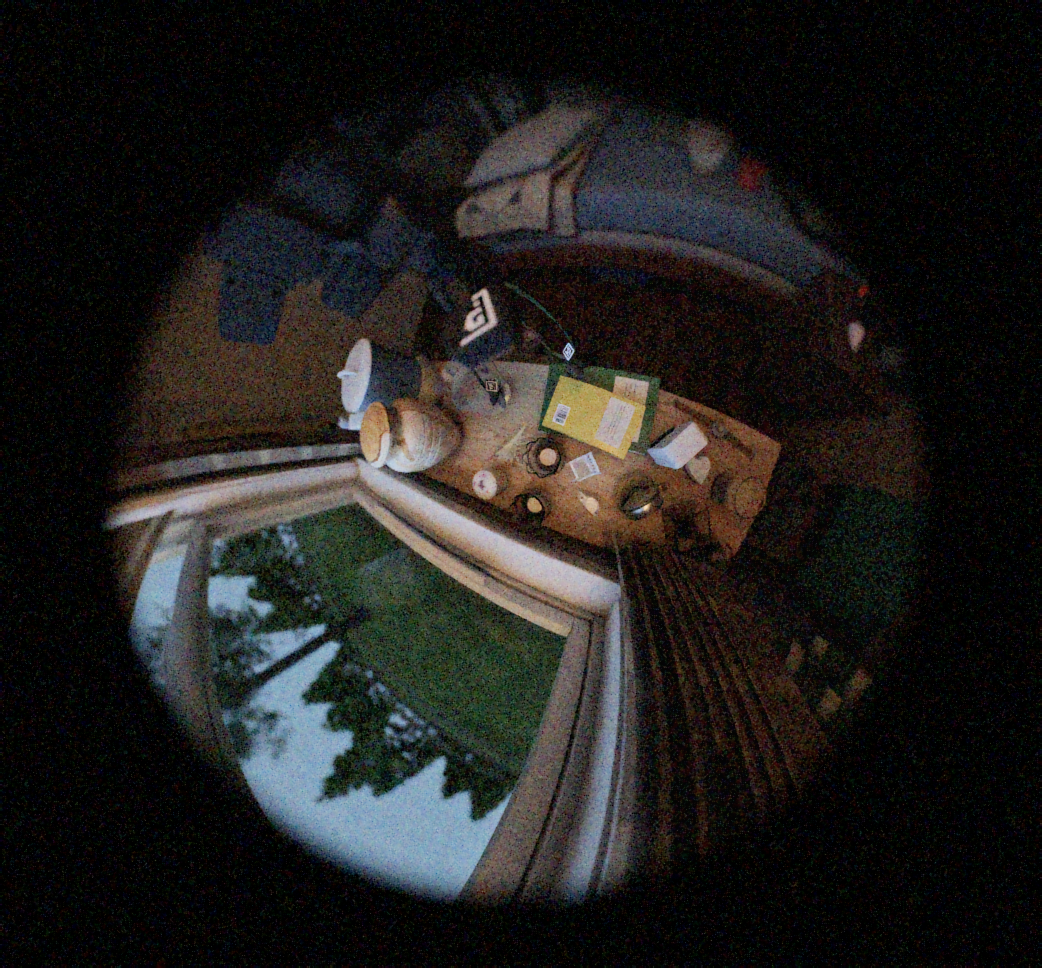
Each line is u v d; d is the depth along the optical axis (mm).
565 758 97
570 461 382
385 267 61
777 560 372
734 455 267
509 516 514
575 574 311
